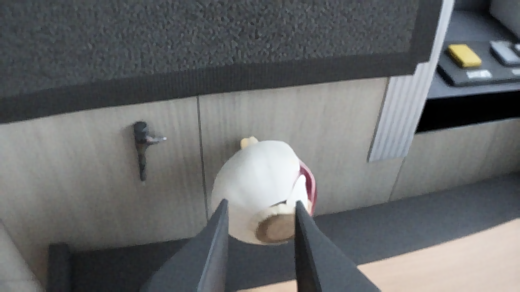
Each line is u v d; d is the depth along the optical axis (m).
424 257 0.270
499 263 0.264
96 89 0.217
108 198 0.282
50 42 0.192
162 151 0.265
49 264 0.287
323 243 0.165
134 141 0.249
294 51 0.230
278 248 0.326
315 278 0.144
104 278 0.299
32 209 0.272
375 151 0.310
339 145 0.299
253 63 0.230
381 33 0.235
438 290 0.251
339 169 0.317
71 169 0.257
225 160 0.283
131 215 0.299
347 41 0.234
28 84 0.203
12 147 0.234
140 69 0.216
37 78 0.203
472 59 0.374
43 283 0.335
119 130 0.246
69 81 0.210
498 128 0.334
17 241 0.291
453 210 0.356
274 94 0.256
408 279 0.258
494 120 0.330
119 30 0.198
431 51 0.252
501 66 0.384
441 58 0.384
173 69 0.221
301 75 0.242
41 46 0.192
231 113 0.258
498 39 0.442
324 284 0.140
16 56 0.191
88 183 0.269
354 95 0.271
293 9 0.212
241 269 0.312
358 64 0.246
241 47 0.222
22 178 0.252
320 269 0.149
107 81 0.216
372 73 0.253
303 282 0.169
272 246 0.328
